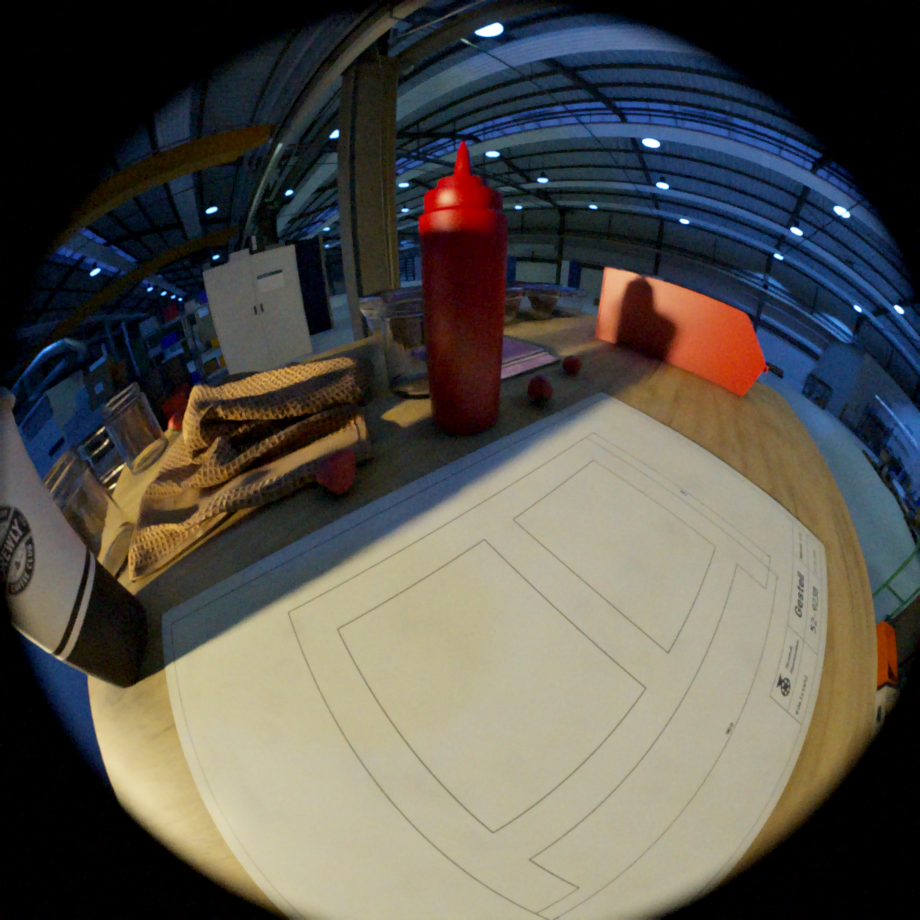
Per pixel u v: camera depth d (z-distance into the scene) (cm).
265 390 22.4
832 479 16.4
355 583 11.4
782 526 12.4
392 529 13.8
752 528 12.7
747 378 31.0
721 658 7.3
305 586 11.0
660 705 6.7
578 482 16.5
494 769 5.7
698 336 34.2
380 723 6.9
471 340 15.4
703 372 37.0
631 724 6.4
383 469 17.5
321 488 14.5
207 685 6.0
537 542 13.3
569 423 21.8
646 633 9.2
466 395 18.0
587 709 7.2
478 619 10.4
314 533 13.4
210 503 12.7
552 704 7.5
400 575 11.9
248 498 13.8
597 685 7.9
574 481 16.6
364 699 7.6
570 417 22.5
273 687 7.1
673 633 9.0
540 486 16.2
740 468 17.9
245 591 10.2
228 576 10.7
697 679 7.0
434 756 6.1
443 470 17.3
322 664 8.4
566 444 19.5
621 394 27.2
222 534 12.7
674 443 20.2
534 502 15.3
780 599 8.4
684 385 32.3
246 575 10.9
